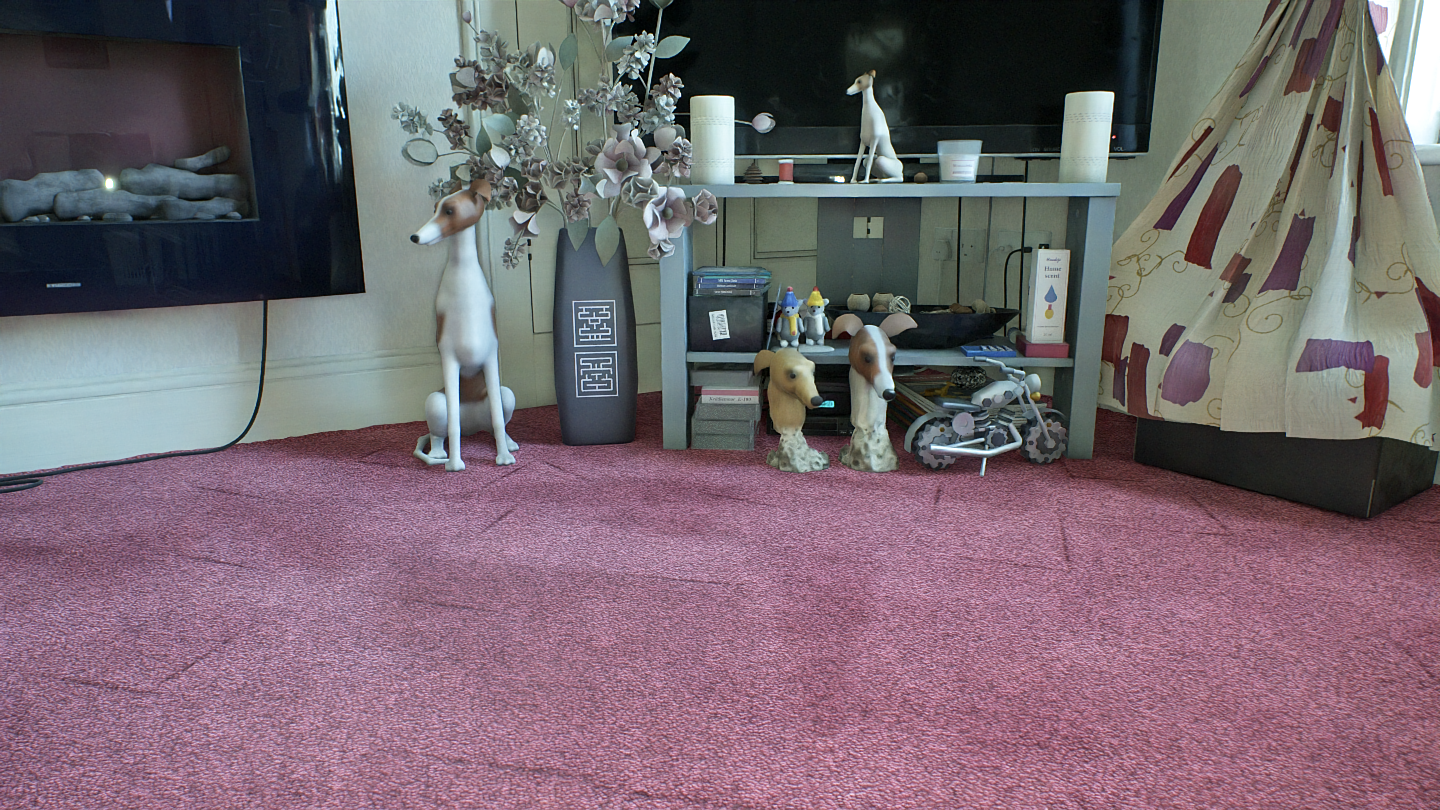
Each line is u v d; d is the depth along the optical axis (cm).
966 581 113.9
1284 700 87.2
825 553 122.8
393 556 122.3
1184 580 114.0
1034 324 163.0
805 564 119.2
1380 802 72.6
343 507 141.4
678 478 155.1
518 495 146.7
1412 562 119.2
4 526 133.8
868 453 158.3
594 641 99.0
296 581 114.6
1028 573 116.2
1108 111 154.2
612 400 173.5
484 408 170.9
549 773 76.6
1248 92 153.5
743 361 167.8
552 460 165.7
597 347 170.7
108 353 162.9
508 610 106.4
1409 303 131.7
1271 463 142.5
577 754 79.2
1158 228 162.2
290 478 155.8
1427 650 96.5
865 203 193.8
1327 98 142.7
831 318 189.0
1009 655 95.7
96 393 161.4
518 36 188.9
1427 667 93.1
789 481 153.3
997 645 97.9
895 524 133.4
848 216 194.8
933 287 243.3
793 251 237.4
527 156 167.1
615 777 76.0
